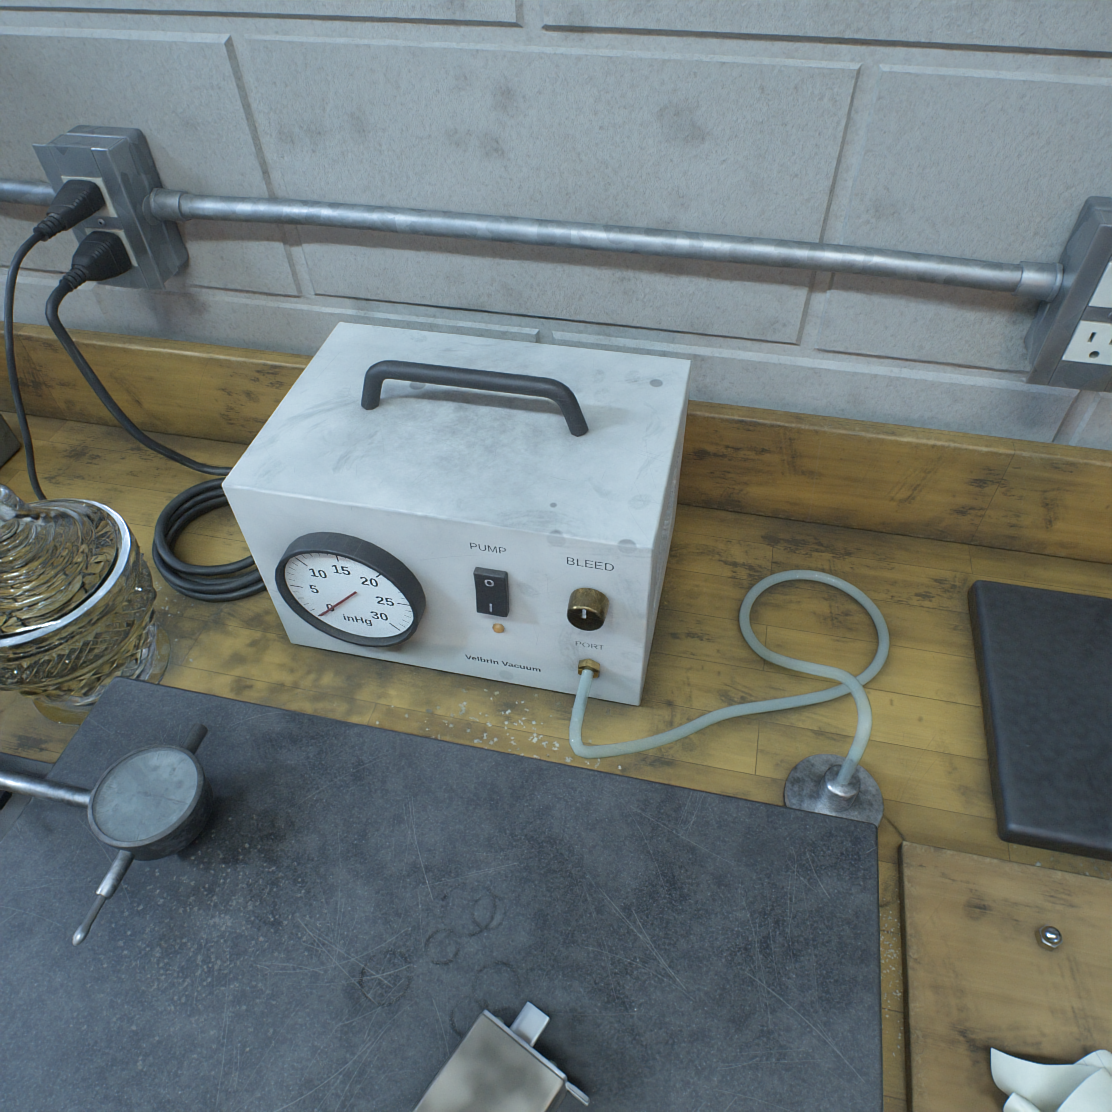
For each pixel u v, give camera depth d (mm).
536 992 386
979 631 598
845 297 585
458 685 597
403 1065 368
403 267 648
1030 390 605
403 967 395
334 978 393
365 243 640
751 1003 381
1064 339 521
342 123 574
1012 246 534
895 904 487
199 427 778
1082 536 642
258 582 657
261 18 538
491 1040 347
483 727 573
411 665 609
